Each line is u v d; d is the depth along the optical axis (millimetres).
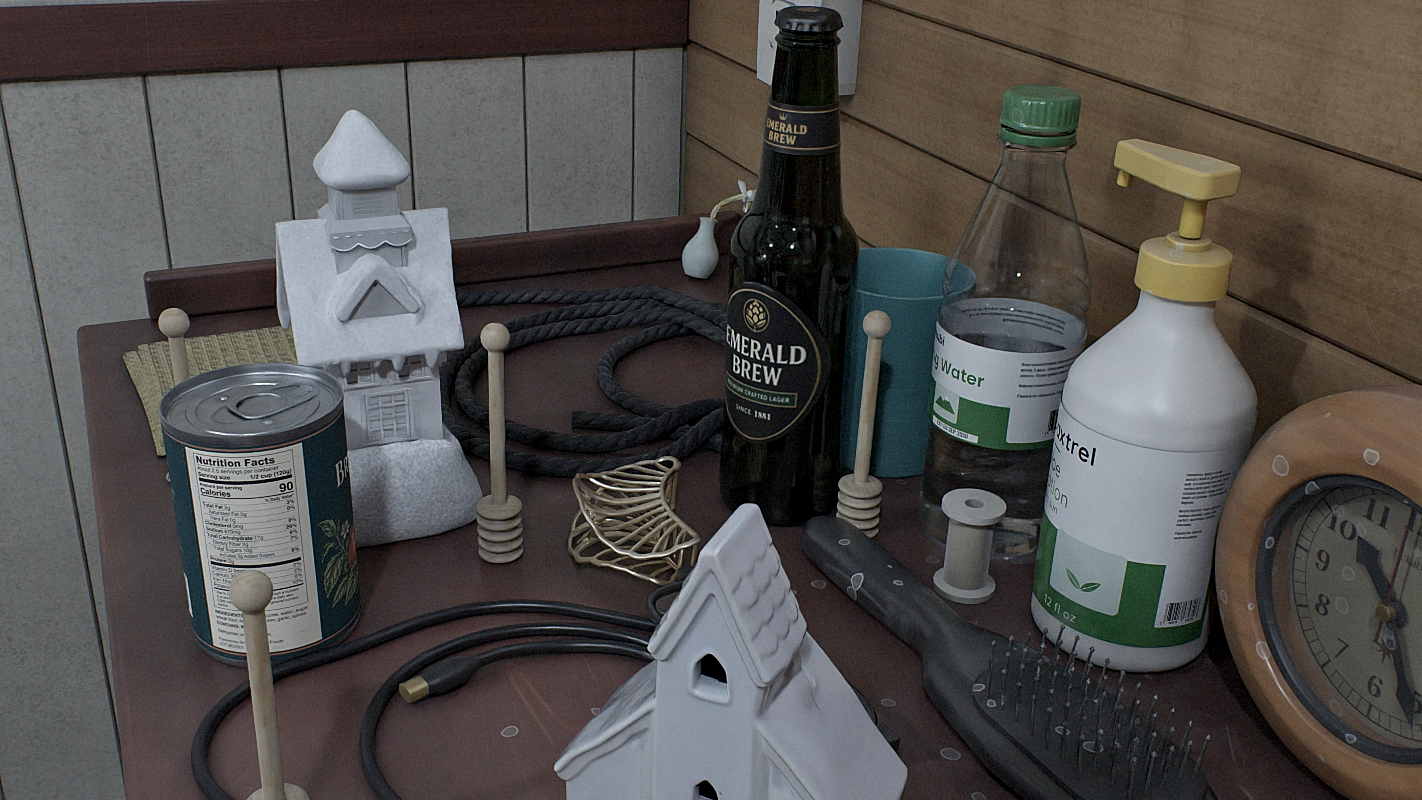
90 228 934
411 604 592
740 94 979
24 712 1053
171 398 537
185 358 596
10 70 872
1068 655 572
